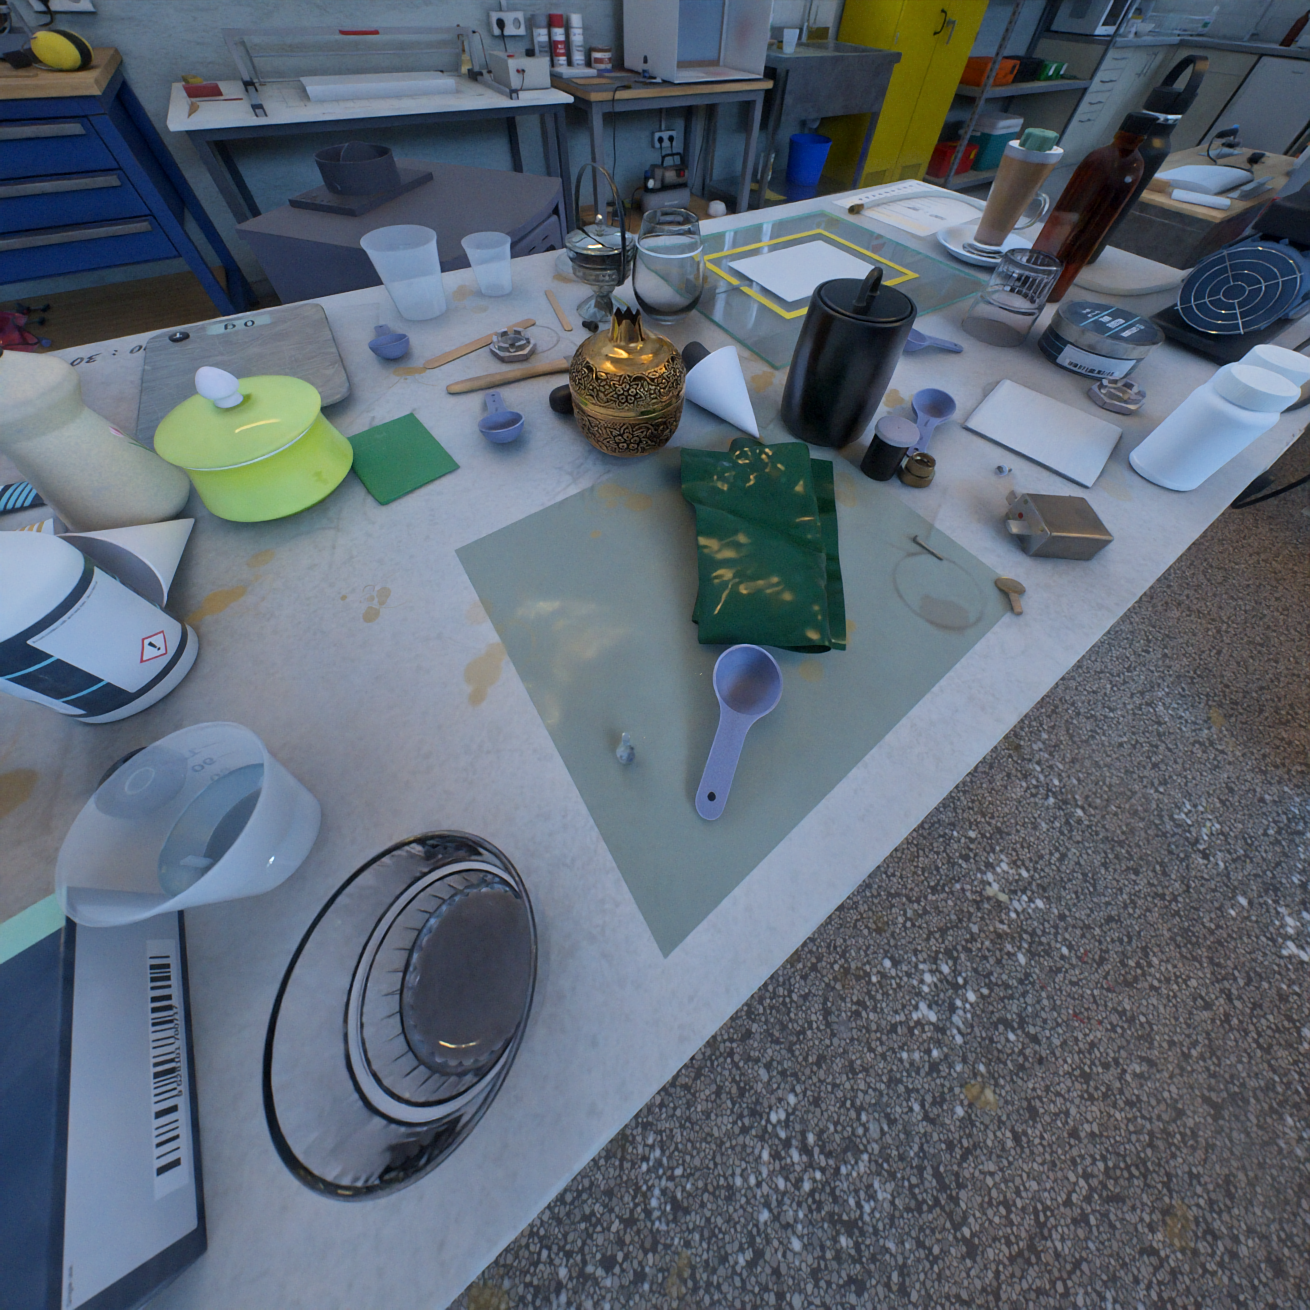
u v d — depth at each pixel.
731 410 0.467
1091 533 0.372
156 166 1.799
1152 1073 0.776
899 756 0.288
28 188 1.344
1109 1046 0.794
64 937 0.177
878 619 0.348
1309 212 0.508
